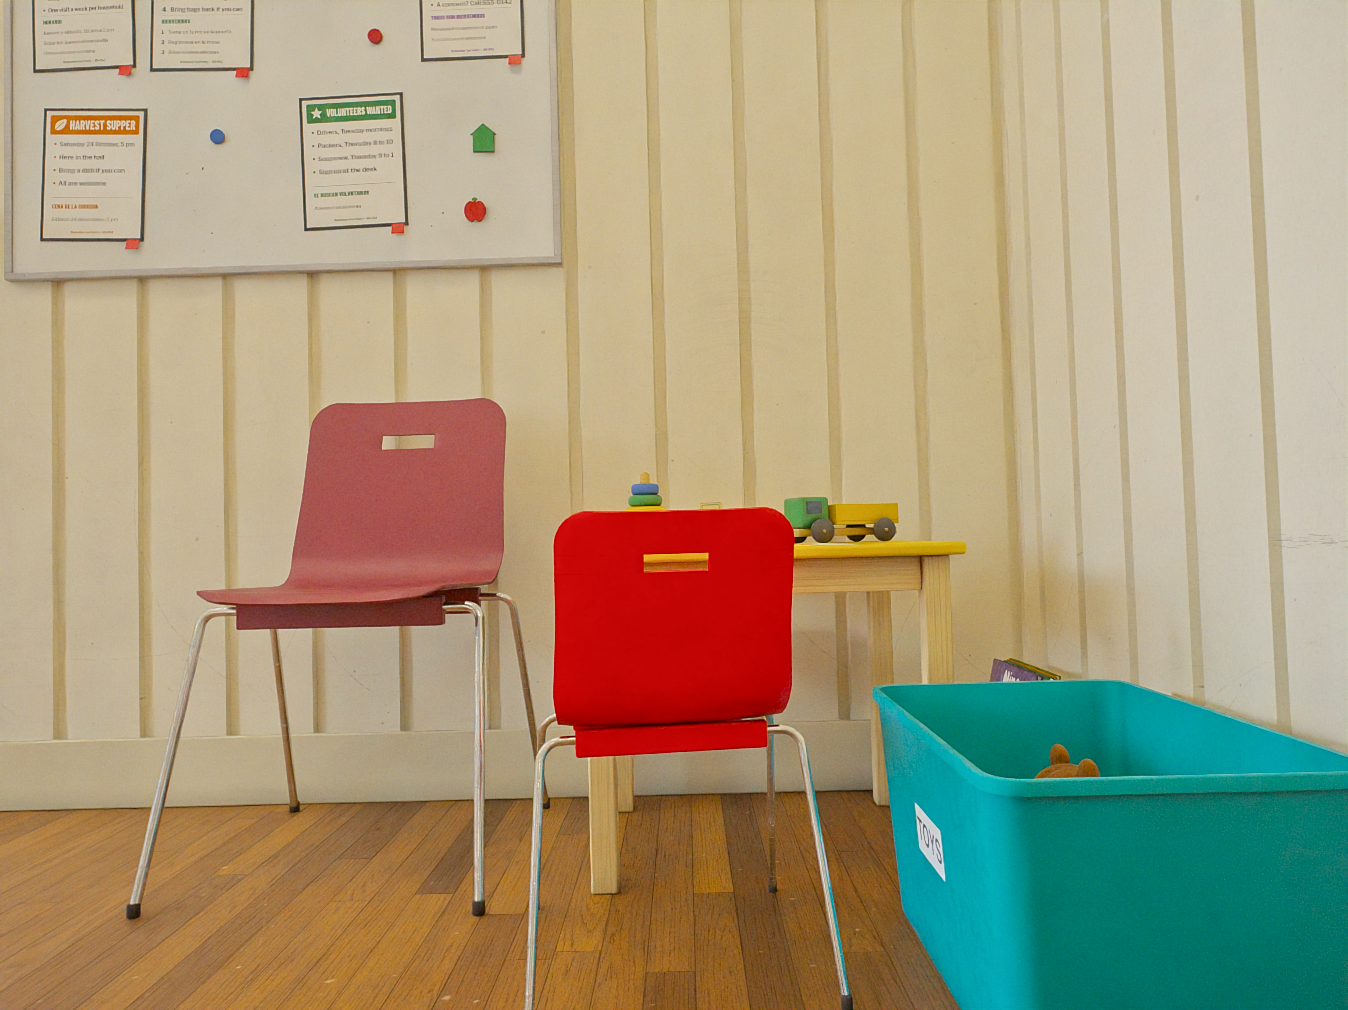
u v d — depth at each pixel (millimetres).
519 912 1286
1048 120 1688
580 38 1914
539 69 1899
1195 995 807
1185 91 1235
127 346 1904
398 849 1565
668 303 1893
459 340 1896
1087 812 802
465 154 1895
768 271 1892
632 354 1890
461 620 1876
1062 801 802
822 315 1888
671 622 1022
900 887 1246
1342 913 803
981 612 1862
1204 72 1190
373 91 1902
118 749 1861
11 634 1886
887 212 1893
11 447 1900
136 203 1898
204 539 1888
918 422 1891
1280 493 1083
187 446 1895
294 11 1910
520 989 1065
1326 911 803
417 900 1339
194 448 1895
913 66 1916
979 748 1295
